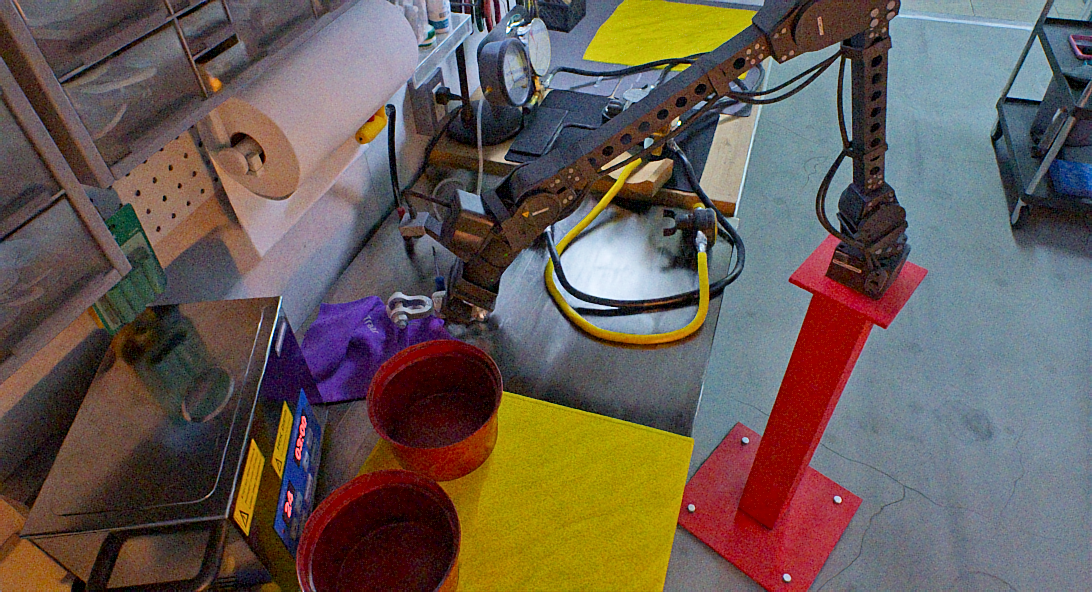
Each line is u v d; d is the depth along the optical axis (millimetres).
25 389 675
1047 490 1794
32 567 706
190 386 670
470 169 1378
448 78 1423
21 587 699
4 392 655
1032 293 2317
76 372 726
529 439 896
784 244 2533
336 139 760
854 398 2022
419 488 761
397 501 784
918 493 1796
